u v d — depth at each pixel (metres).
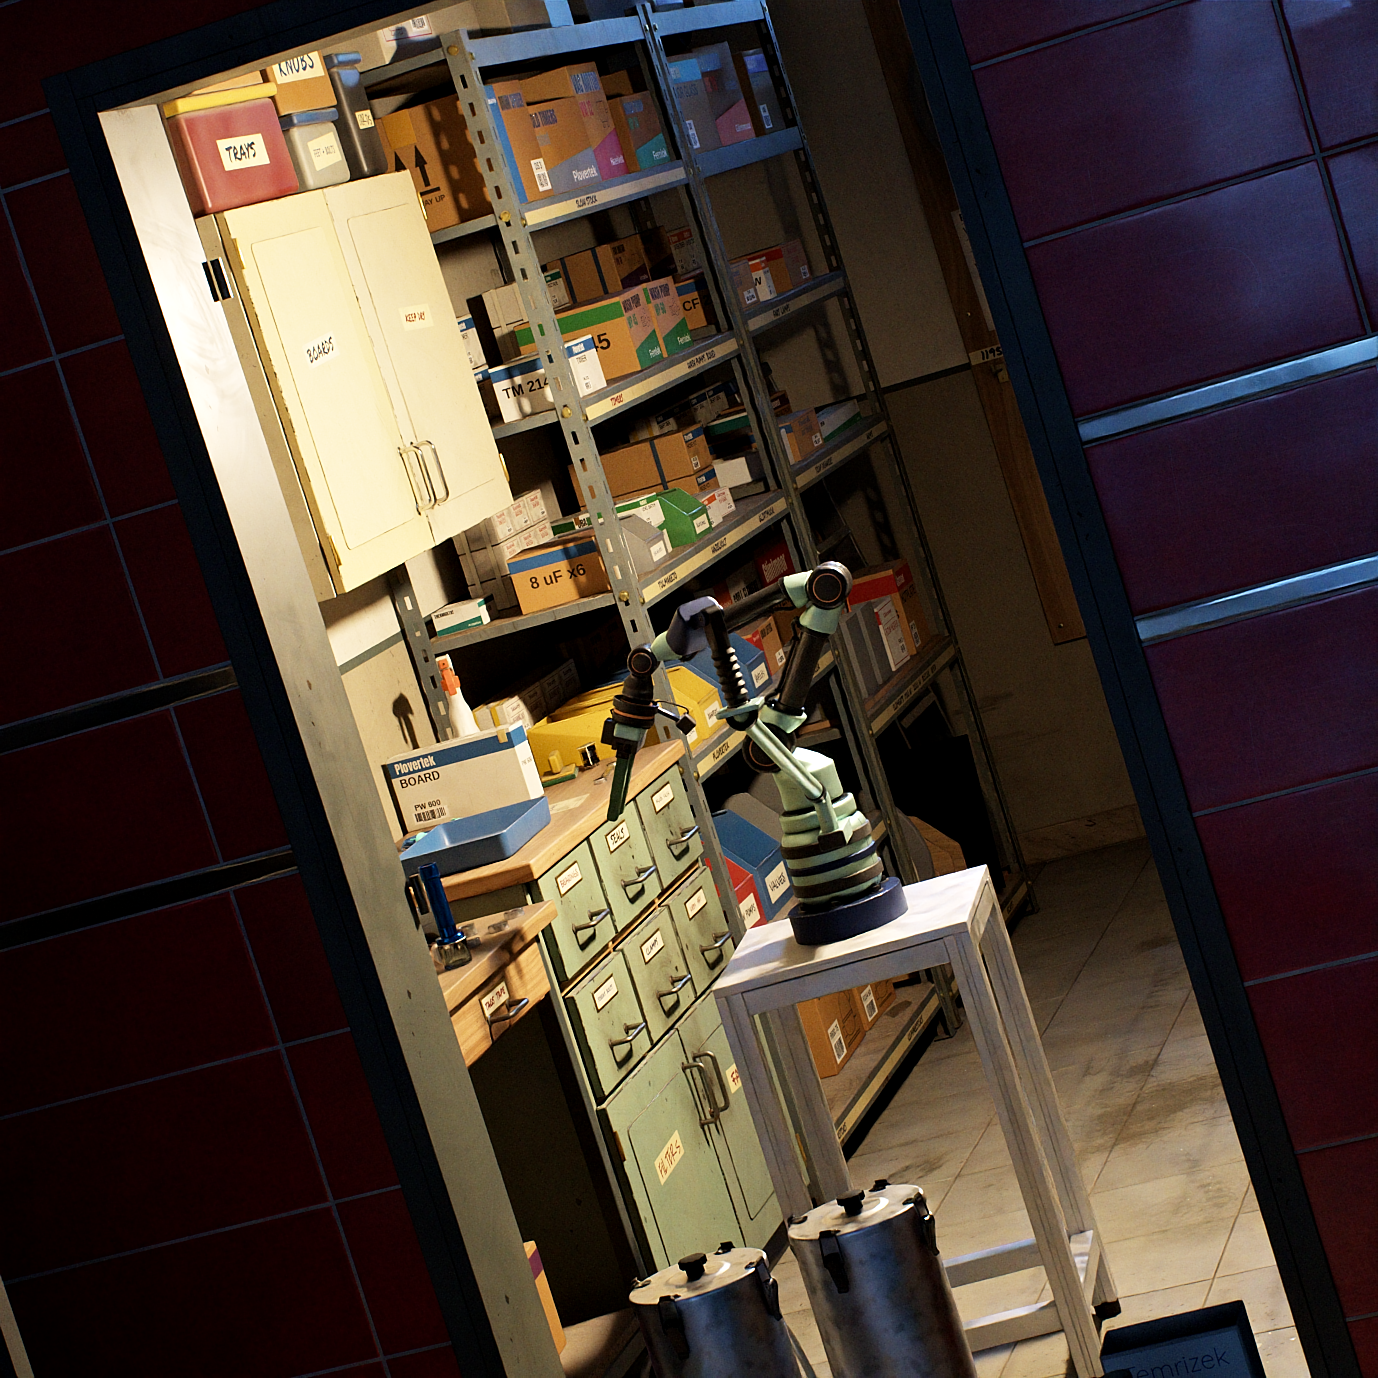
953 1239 6.877
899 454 9.226
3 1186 5.032
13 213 4.774
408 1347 4.934
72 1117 4.989
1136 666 4.533
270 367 6.209
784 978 5.825
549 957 6.307
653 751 7.055
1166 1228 6.561
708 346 7.973
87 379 4.792
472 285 8.109
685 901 6.939
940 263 9.671
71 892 4.929
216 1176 4.955
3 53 4.738
